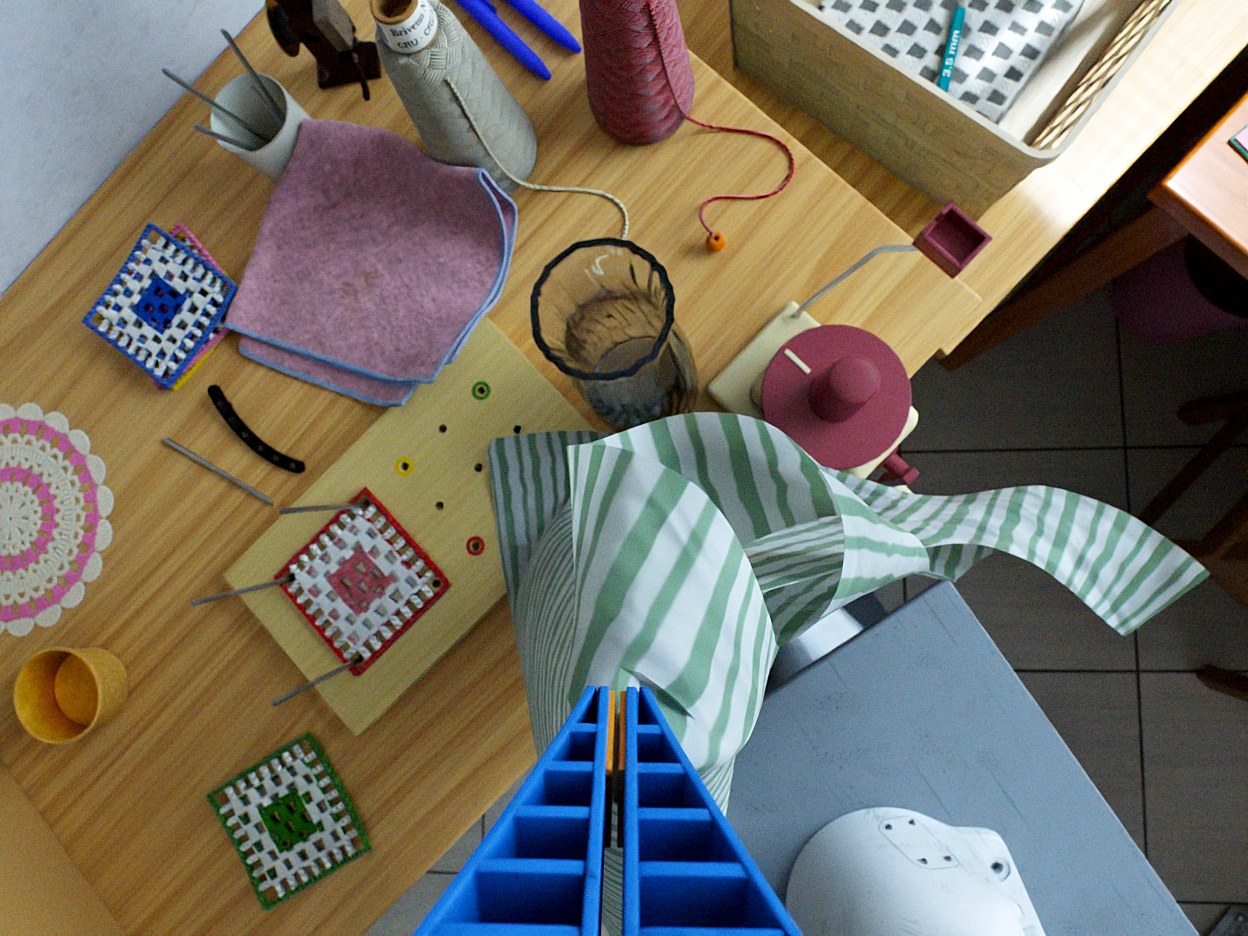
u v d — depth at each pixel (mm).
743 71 670
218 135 473
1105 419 1326
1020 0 611
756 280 516
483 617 515
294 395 551
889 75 516
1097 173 628
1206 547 913
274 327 548
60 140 539
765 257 516
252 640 541
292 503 545
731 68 674
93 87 529
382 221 544
